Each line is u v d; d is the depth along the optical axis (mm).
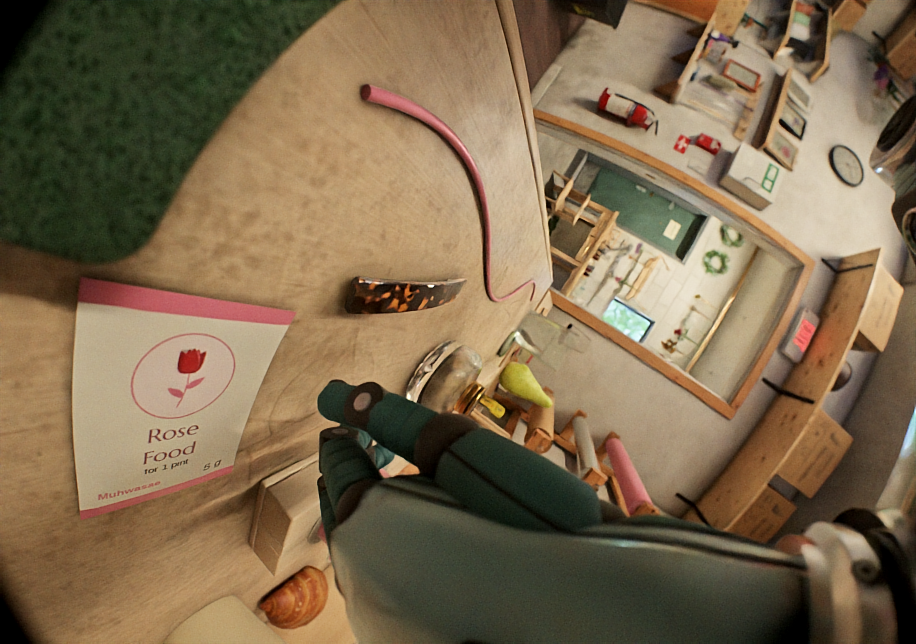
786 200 1087
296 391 106
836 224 976
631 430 1378
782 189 1090
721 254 3005
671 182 1321
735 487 1059
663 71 1269
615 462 1085
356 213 85
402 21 53
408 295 121
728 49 1106
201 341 56
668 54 1246
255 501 114
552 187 3115
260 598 179
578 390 1467
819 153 976
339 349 119
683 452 1287
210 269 53
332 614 291
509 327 535
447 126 90
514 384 961
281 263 71
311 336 98
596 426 1436
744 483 1021
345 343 120
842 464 849
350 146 68
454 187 123
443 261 157
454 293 168
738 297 2901
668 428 1317
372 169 79
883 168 83
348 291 103
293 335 90
